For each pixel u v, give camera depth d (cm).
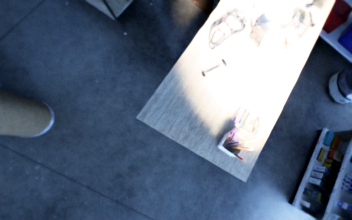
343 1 148.7
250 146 51.3
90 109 123.2
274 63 57.3
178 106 47.0
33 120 102.9
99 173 119.9
